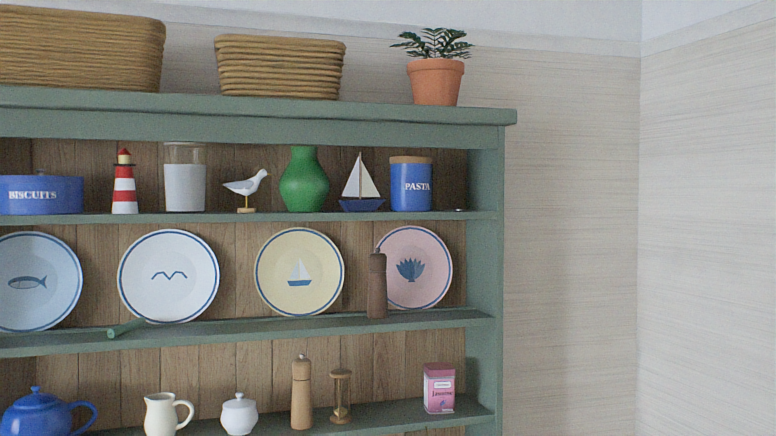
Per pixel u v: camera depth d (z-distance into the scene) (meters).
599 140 1.985
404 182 1.599
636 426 2.057
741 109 1.653
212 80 1.636
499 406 1.655
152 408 1.460
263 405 1.667
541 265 1.940
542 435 1.962
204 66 1.629
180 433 1.525
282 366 1.678
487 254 1.691
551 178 1.940
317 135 1.488
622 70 2.000
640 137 2.024
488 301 1.688
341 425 1.576
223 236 1.621
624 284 2.031
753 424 1.629
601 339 2.013
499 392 1.654
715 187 1.737
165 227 1.579
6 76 1.277
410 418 1.626
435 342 1.805
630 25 2.003
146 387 1.580
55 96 1.288
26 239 1.482
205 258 1.592
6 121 1.299
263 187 1.647
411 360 1.785
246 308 1.645
